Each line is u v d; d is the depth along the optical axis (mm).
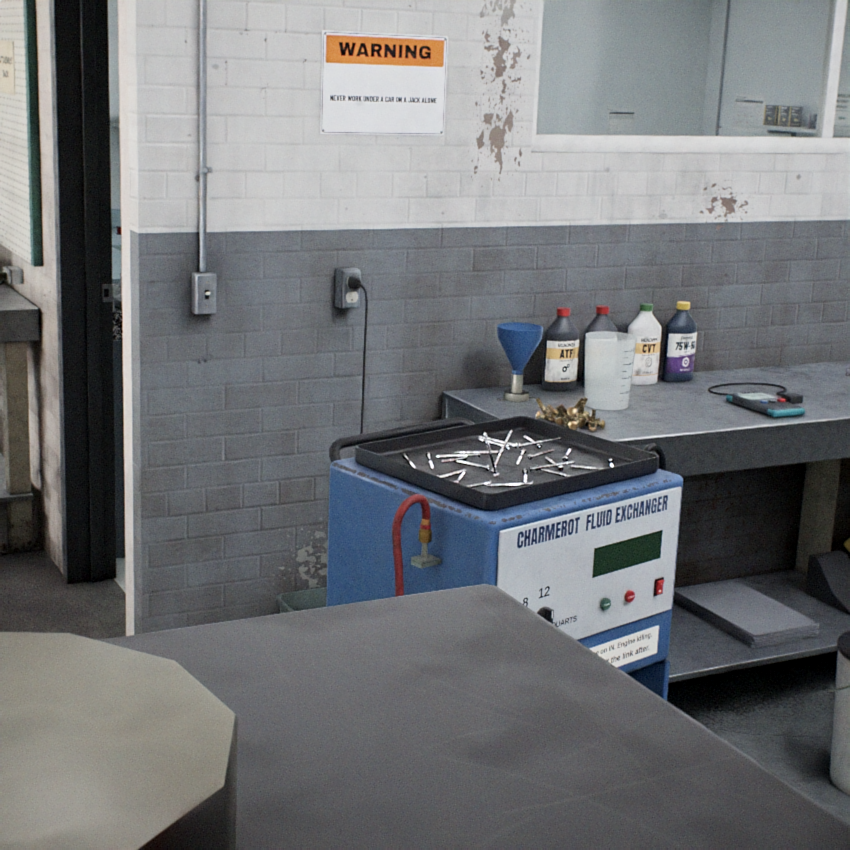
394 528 2587
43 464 5184
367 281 3823
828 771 3827
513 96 3889
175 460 3698
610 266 4161
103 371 4816
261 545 3866
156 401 3637
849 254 4557
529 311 4073
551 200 4019
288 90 3601
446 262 3916
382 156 3758
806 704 4227
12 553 5212
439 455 2947
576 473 2857
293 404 3810
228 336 3683
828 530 4634
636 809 185
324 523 3936
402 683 219
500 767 194
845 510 4814
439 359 3978
